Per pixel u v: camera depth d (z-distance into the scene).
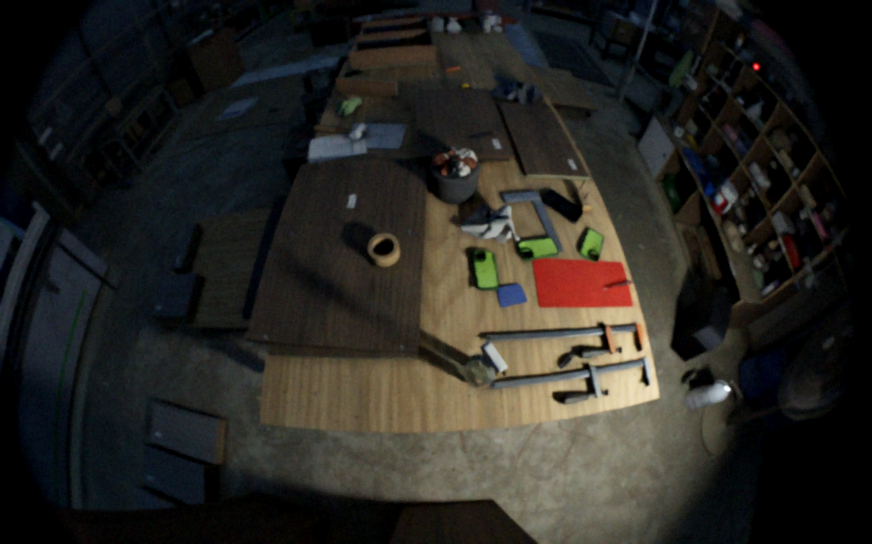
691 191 2.047
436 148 1.291
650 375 0.870
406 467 1.421
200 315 1.715
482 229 1.133
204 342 1.738
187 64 4.165
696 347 1.416
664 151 2.067
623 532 1.133
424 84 1.704
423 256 1.126
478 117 1.403
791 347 1.261
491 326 1.001
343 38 3.759
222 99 3.286
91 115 2.292
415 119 1.515
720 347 1.571
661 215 2.113
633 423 1.434
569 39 3.918
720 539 0.886
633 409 1.472
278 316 0.998
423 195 1.212
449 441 1.477
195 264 1.898
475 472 1.396
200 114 3.173
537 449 1.429
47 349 1.182
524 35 3.904
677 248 1.962
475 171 1.128
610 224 1.180
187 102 3.439
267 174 2.410
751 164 1.259
